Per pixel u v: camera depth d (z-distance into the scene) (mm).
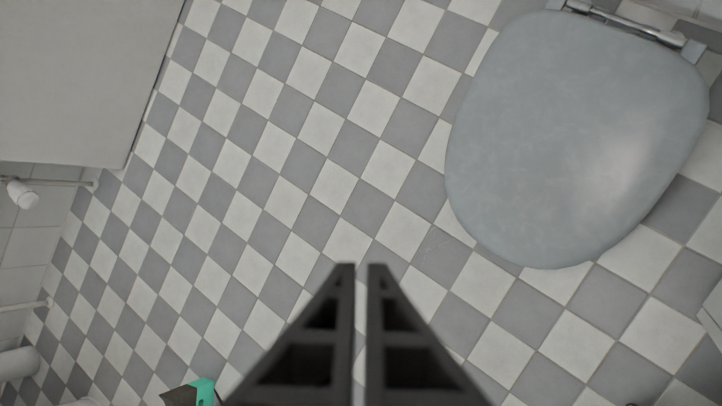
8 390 1802
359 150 1149
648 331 880
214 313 1349
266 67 1275
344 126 1168
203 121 1374
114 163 1476
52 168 1527
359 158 1148
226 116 1335
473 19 1029
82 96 1300
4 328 1690
